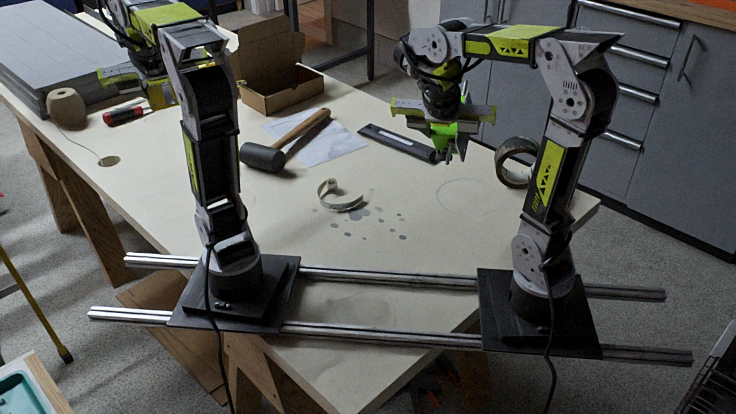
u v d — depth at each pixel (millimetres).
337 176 1327
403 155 1402
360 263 1090
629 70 2140
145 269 2189
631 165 2300
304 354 918
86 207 1984
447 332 930
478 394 1687
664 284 2139
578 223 1213
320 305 1003
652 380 1798
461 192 1278
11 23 1871
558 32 748
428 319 979
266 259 1037
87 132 1483
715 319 2002
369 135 1450
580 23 2198
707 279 2161
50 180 2137
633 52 2081
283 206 1233
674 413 824
